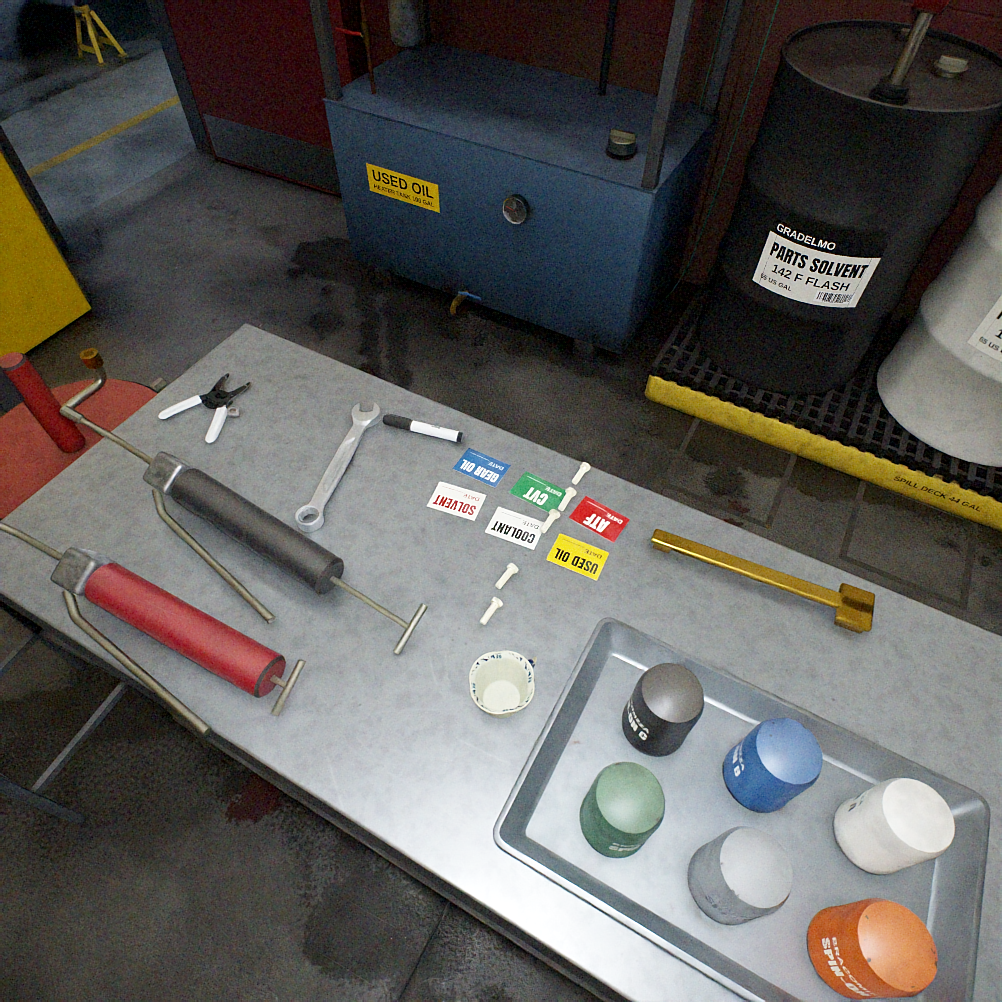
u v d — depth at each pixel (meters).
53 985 1.346
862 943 0.576
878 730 0.800
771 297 1.974
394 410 1.108
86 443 1.298
